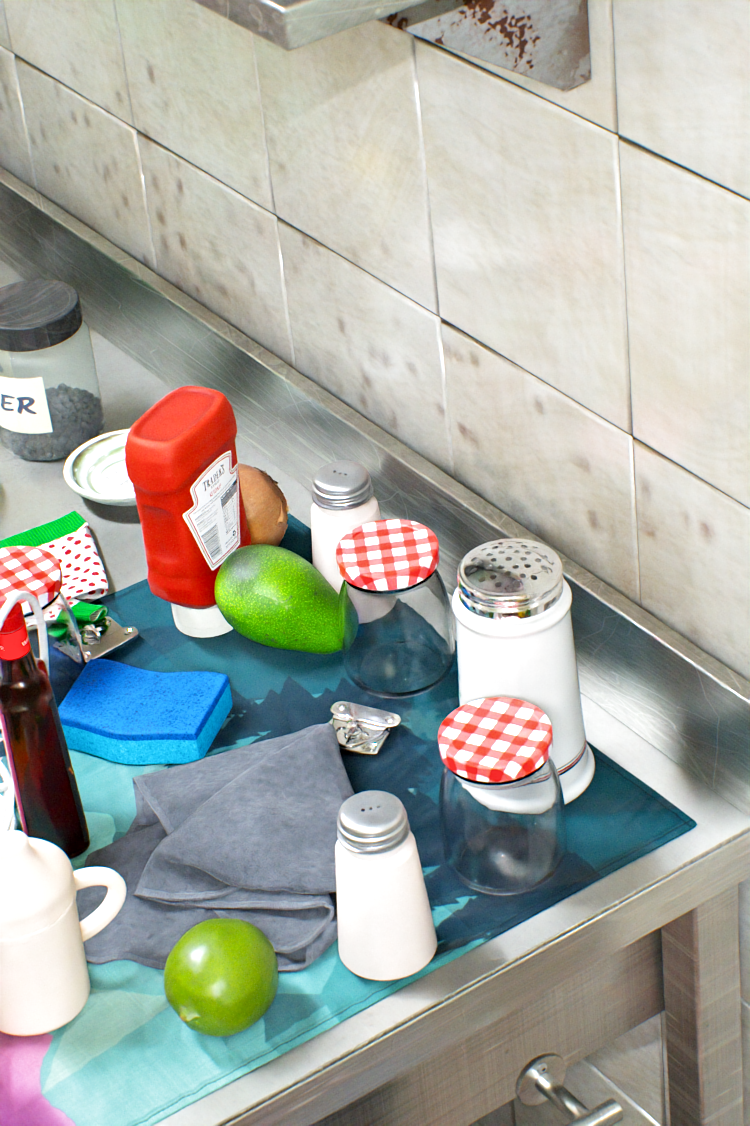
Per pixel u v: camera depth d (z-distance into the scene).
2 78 2.219
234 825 1.611
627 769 1.669
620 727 1.704
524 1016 1.650
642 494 1.625
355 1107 1.596
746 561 1.558
